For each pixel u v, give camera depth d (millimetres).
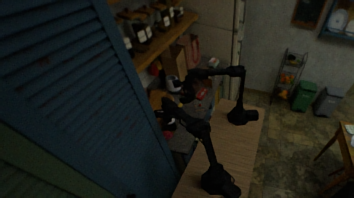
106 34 532
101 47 525
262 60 2849
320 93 3198
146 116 830
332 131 3023
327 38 2461
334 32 2337
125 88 660
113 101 612
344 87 3034
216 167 935
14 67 345
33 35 366
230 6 1654
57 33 406
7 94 341
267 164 2378
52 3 393
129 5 1129
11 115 353
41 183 437
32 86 382
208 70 1035
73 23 435
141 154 853
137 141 801
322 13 2240
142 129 818
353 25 2279
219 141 1278
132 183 833
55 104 432
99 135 581
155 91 1261
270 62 2858
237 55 2179
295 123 3000
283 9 2263
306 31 2428
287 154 2544
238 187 1019
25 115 375
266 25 2437
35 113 392
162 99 988
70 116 477
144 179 935
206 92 1649
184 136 1305
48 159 438
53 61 410
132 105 719
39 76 395
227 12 1697
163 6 1233
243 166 1177
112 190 694
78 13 448
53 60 410
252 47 2705
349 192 1776
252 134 1373
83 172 546
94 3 474
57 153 457
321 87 3096
